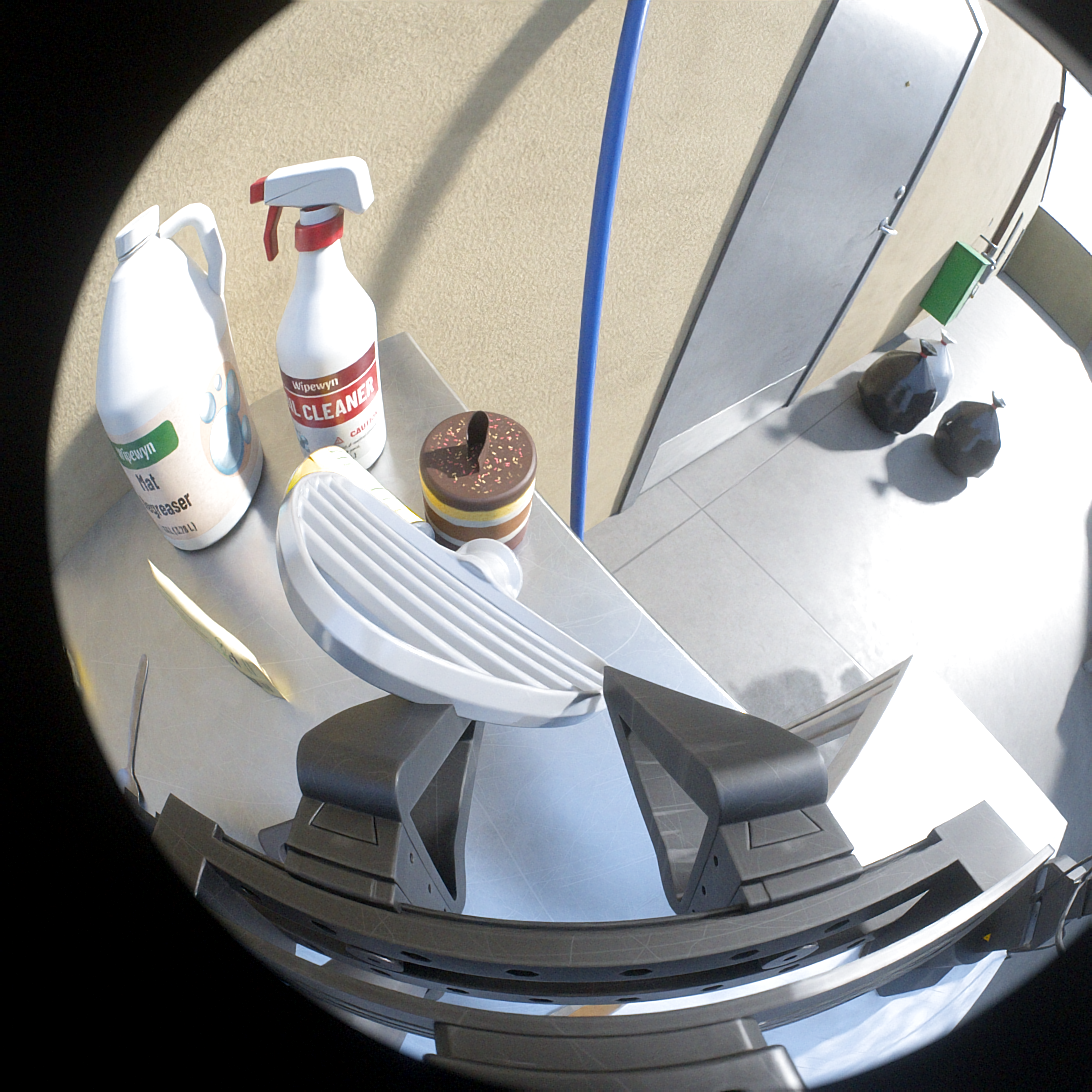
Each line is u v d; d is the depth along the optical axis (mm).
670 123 540
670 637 370
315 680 257
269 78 135
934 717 418
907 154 1091
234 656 195
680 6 344
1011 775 384
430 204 412
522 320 674
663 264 811
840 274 1473
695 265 881
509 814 252
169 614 215
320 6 101
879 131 886
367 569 111
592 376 648
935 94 864
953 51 679
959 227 2401
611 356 920
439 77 281
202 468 227
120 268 90
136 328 122
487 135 387
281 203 179
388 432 403
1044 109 1988
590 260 534
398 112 286
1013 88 1163
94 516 199
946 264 2779
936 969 198
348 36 161
